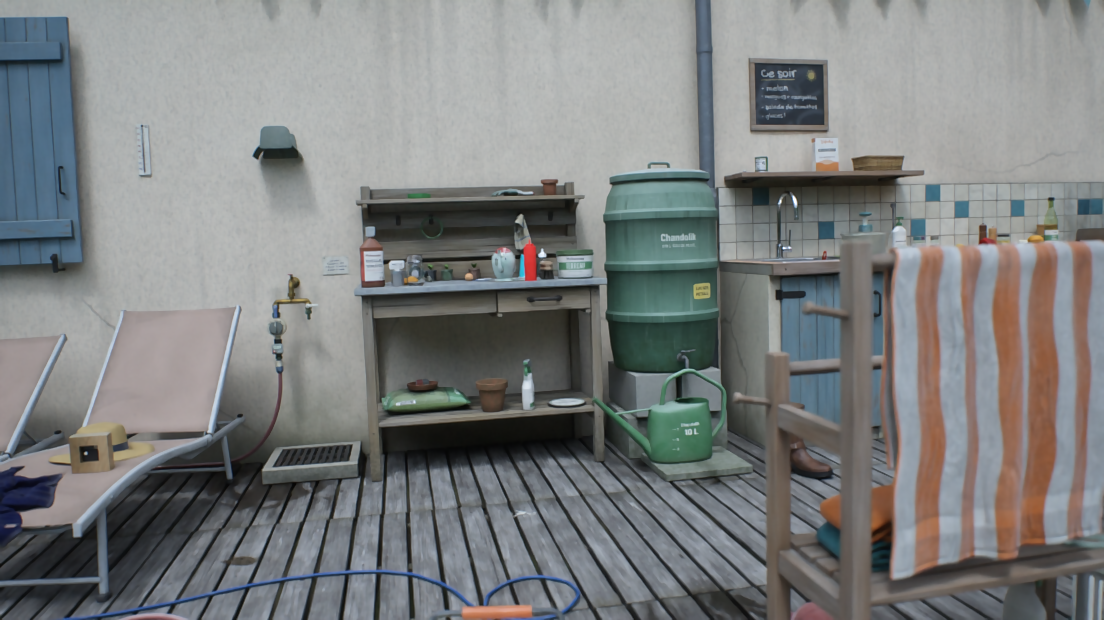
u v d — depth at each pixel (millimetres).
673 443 3475
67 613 2253
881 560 1425
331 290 3909
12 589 2418
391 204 3846
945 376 1305
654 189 3625
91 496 2343
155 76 3678
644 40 4140
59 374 3681
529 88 4036
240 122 3769
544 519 2956
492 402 3617
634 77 4142
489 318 4076
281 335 3875
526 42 4017
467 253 3946
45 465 2651
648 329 3669
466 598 2306
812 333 3766
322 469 3521
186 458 3029
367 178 3907
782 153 4338
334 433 3958
